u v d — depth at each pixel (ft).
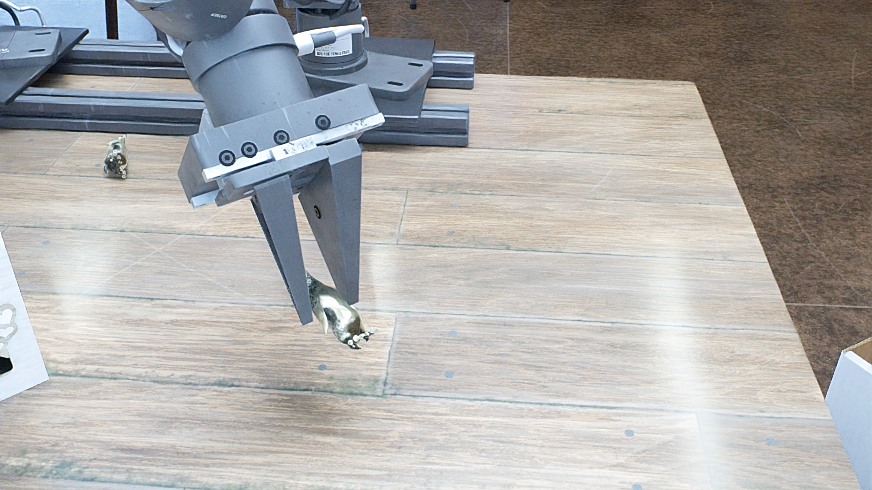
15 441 1.633
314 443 1.632
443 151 2.590
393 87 2.603
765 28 11.108
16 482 1.553
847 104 9.240
